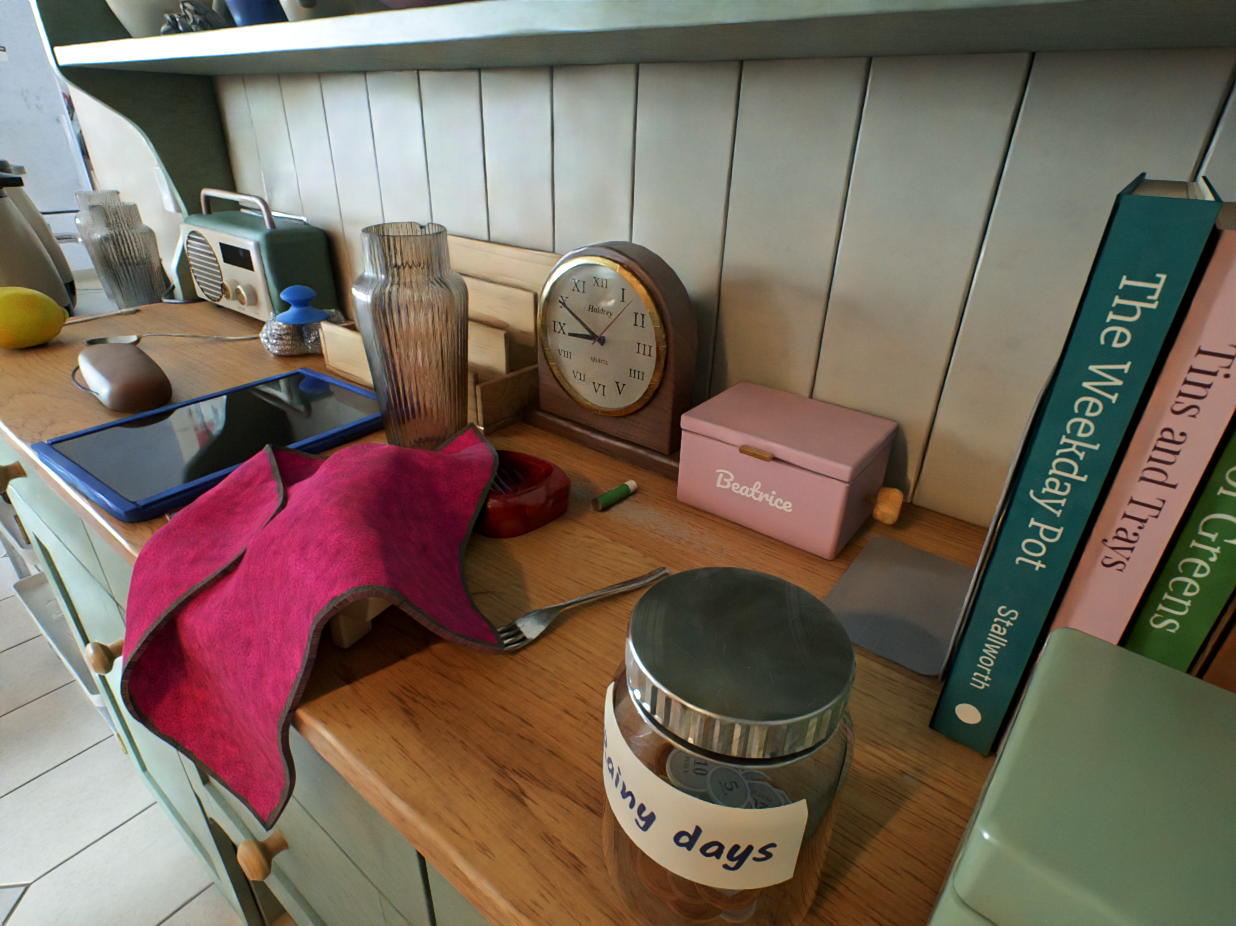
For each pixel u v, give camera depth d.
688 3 0.318
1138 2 0.232
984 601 0.286
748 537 0.477
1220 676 0.241
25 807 1.198
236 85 0.914
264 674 0.342
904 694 0.349
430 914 0.383
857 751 0.316
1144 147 0.368
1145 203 0.209
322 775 0.417
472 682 0.348
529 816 0.282
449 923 0.362
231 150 0.984
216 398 0.648
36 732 1.342
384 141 0.763
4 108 2.788
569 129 0.599
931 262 0.454
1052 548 0.262
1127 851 0.149
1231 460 0.224
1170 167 0.364
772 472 0.456
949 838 0.278
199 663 0.394
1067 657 0.204
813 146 0.475
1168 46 0.340
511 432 0.626
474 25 0.402
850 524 0.462
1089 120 0.378
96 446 0.550
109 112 1.248
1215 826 0.155
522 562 0.443
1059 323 0.421
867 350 0.503
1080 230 0.398
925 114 0.426
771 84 0.478
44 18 0.797
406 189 0.768
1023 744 0.175
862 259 0.482
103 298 1.248
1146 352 0.222
